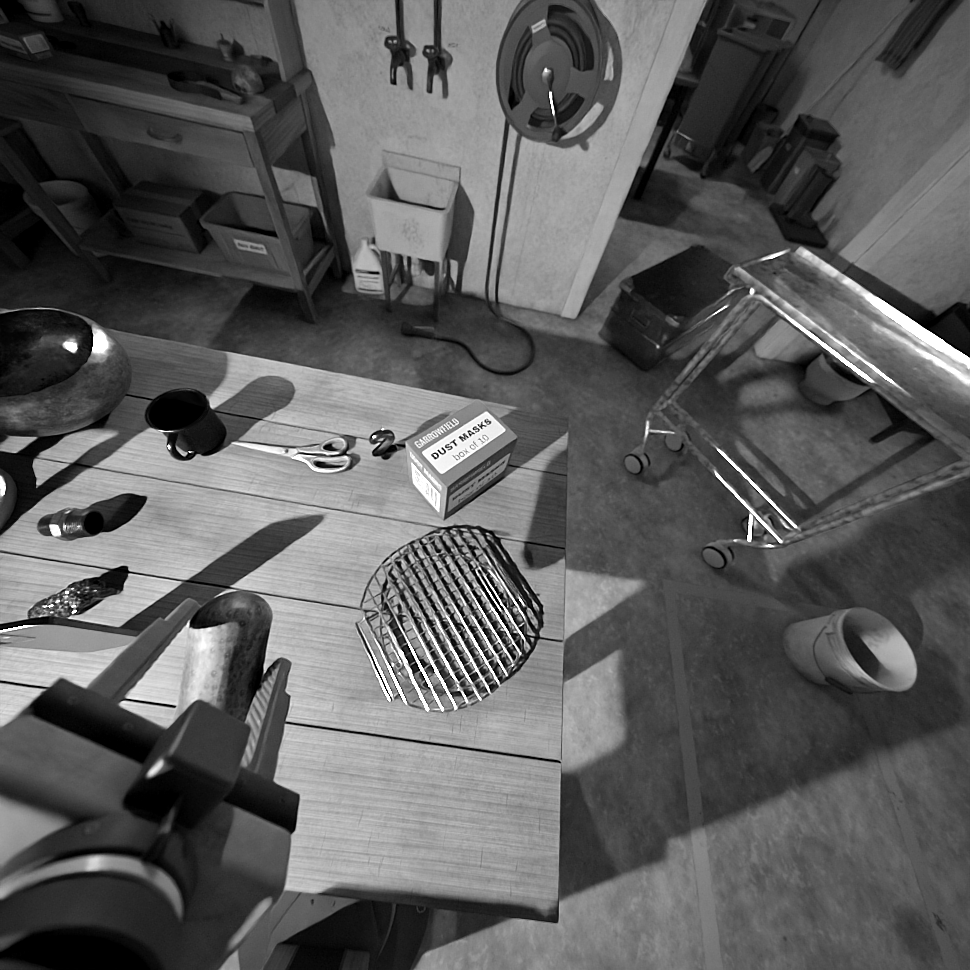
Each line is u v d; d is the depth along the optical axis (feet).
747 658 4.739
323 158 5.843
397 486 2.174
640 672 4.487
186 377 2.351
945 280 6.180
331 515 2.035
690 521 5.634
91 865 0.389
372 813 1.464
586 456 5.975
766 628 4.968
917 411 2.906
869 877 3.813
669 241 9.815
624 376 7.019
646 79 4.664
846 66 11.420
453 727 1.637
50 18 4.599
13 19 4.522
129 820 0.435
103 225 6.174
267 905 0.510
